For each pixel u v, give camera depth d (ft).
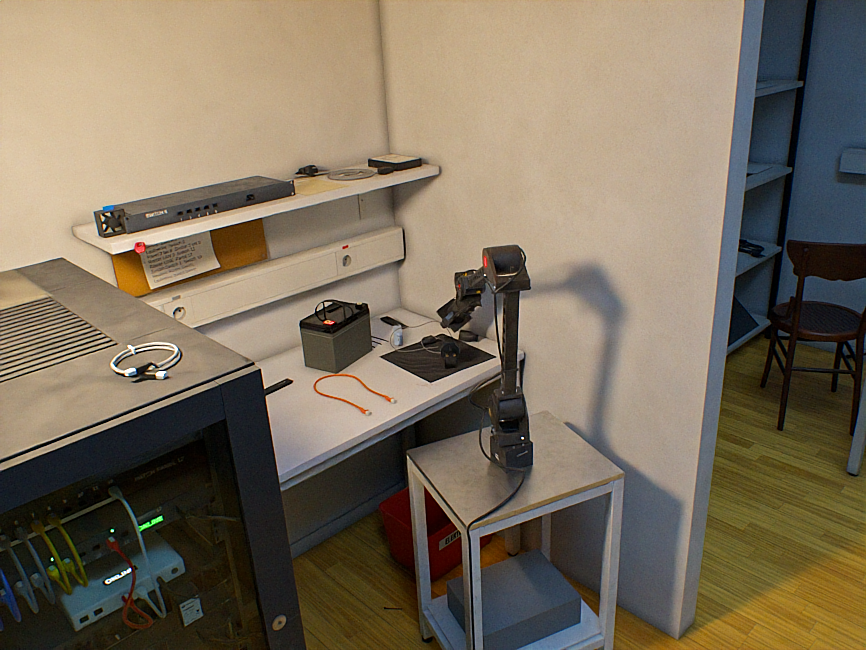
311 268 7.678
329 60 7.429
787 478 9.731
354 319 7.470
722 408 11.490
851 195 12.091
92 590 4.114
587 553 7.928
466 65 7.067
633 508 7.249
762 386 12.024
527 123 6.751
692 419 6.430
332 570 8.555
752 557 8.388
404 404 6.732
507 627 6.579
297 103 7.300
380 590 8.218
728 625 7.489
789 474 9.810
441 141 7.628
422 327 8.359
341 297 8.312
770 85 11.386
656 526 7.103
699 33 5.355
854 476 9.687
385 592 8.185
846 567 8.150
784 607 7.667
